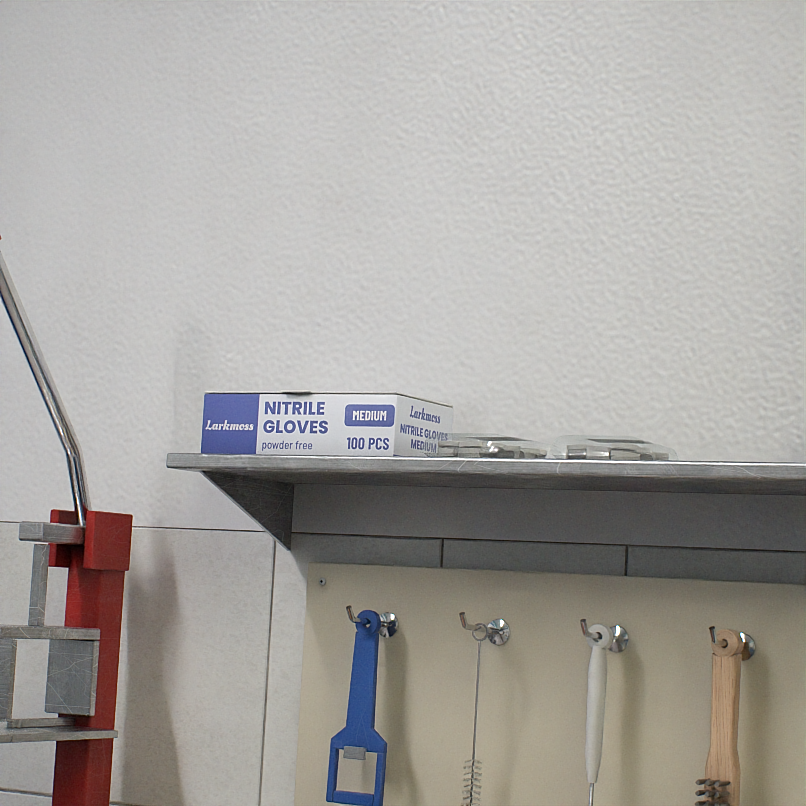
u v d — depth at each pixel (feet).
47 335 7.742
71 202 7.754
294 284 7.216
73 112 7.798
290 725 7.028
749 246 6.395
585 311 6.650
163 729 7.285
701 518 6.374
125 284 7.585
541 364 6.707
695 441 6.412
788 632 6.155
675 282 6.505
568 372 6.655
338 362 7.090
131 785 7.327
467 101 6.954
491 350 6.803
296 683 7.034
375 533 6.943
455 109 6.974
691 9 6.580
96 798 7.069
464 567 6.763
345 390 7.064
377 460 6.206
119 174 7.655
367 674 6.682
